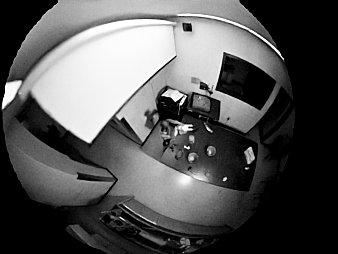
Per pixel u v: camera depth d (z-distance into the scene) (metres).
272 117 0.812
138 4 0.284
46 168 0.444
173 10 0.488
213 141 1.317
